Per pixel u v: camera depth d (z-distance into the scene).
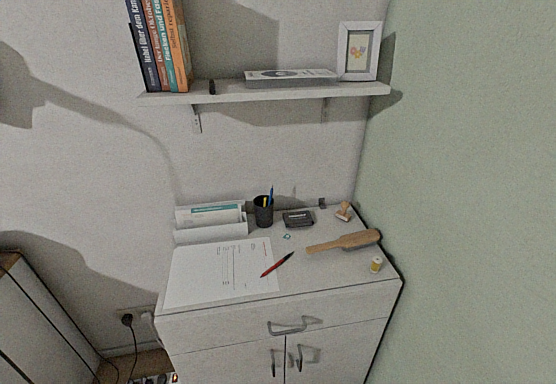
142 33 0.529
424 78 0.595
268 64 0.725
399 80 0.683
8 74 0.642
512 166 0.426
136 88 0.701
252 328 0.709
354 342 0.854
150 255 1.016
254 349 0.770
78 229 0.900
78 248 0.941
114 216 0.897
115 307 1.137
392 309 0.822
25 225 0.859
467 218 0.517
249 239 0.857
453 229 0.554
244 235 0.874
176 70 0.552
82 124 0.725
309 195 0.992
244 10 0.650
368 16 0.704
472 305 0.527
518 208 0.424
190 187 0.887
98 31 0.625
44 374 0.960
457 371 0.586
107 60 0.657
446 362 0.616
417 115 0.629
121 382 1.214
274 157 0.881
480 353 0.523
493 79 0.444
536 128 0.390
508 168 0.433
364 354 0.915
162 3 0.490
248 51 0.699
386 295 0.736
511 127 0.423
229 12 0.647
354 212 0.977
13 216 0.836
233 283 0.713
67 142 0.744
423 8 0.582
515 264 0.437
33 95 0.672
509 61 0.418
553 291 0.391
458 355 0.578
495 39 0.437
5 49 0.617
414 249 0.687
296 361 0.846
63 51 0.634
